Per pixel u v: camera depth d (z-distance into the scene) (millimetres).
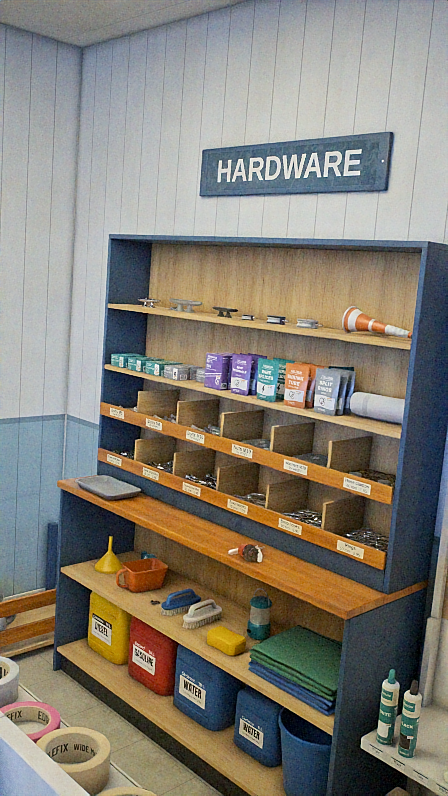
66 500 3405
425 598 2557
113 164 3692
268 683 2587
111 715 3206
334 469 2548
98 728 3109
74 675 3453
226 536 2815
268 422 3025
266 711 2739
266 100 2960
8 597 4053
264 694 2549
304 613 2942
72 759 1183
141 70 3500
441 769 2191
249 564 2555
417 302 2257
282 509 2805
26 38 3621
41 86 3713
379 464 2655
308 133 2820
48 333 3963
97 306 3852
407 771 2203
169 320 3430
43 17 3398
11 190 3695
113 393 3485
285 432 2745
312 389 2651
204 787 2800
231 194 3098
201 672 2949
